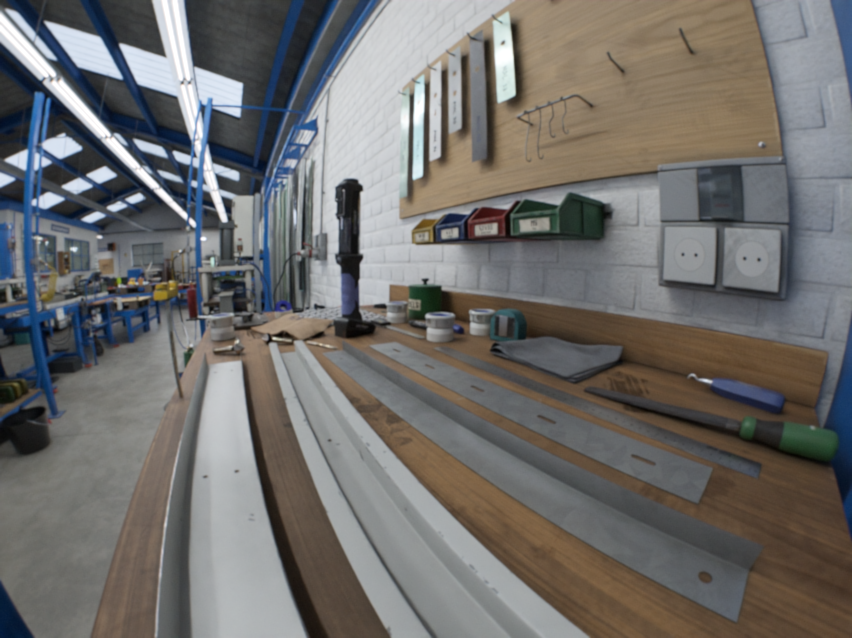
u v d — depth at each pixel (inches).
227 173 249.73
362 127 60.37
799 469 5.95
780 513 4.71
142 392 85.58
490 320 28.21
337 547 5.94
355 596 4.69
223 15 63.44
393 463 8.18
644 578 4.47
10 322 54.15
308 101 101.23
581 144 21.44
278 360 17.04
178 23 48.92
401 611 3.81
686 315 17.08
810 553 3.26
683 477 7.40
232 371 17.00
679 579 4.13
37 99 39.84
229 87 113.03
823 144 8.00
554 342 23.60
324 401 13.82
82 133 144.55
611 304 21.93
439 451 10.24
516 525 6.72
